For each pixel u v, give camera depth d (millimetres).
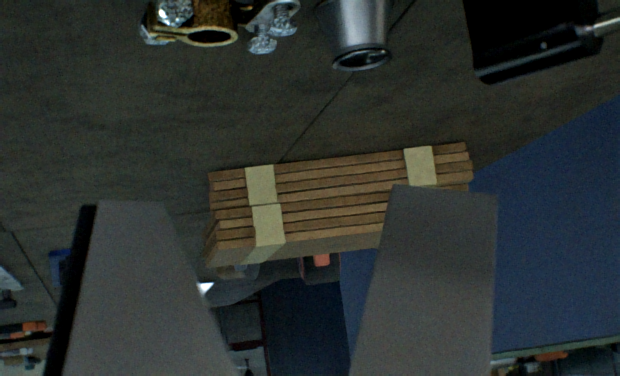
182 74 443
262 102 512
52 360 84
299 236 676
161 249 96
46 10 345
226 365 84
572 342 1549
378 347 131
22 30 361
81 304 89
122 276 92
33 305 1623
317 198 684
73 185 663
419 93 543
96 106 476
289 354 1929
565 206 1595
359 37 368
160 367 83
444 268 141
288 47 425
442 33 438
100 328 87
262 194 680
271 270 1135
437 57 476
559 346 1543
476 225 148
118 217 99
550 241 1577
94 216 100
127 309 89
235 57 429
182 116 518
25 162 575
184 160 631
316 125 586
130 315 88
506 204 1572
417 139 672
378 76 496
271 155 654
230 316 14461
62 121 495
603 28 311
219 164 660
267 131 581
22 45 377
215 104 503
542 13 313
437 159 697
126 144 565
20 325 2017
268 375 13935
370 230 686
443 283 139
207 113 519
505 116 636
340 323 1503
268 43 352
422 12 405
